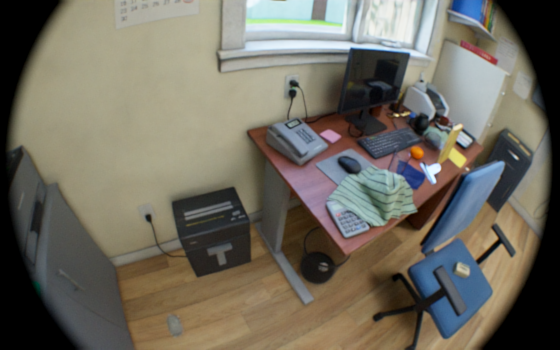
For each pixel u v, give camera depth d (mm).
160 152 971
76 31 488
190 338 983
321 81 1178
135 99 774
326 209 811
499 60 1634
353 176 941
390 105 1521
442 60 1565
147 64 721
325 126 1223
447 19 1341
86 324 528
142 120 841
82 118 682
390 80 1157
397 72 1150
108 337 632
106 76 656
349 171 951
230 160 1206
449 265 913
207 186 1233
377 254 1485
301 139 1036
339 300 1235
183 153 1038
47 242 502
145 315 1025
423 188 925
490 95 1265
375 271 1386
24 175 492
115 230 1070
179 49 752
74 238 752
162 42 702
